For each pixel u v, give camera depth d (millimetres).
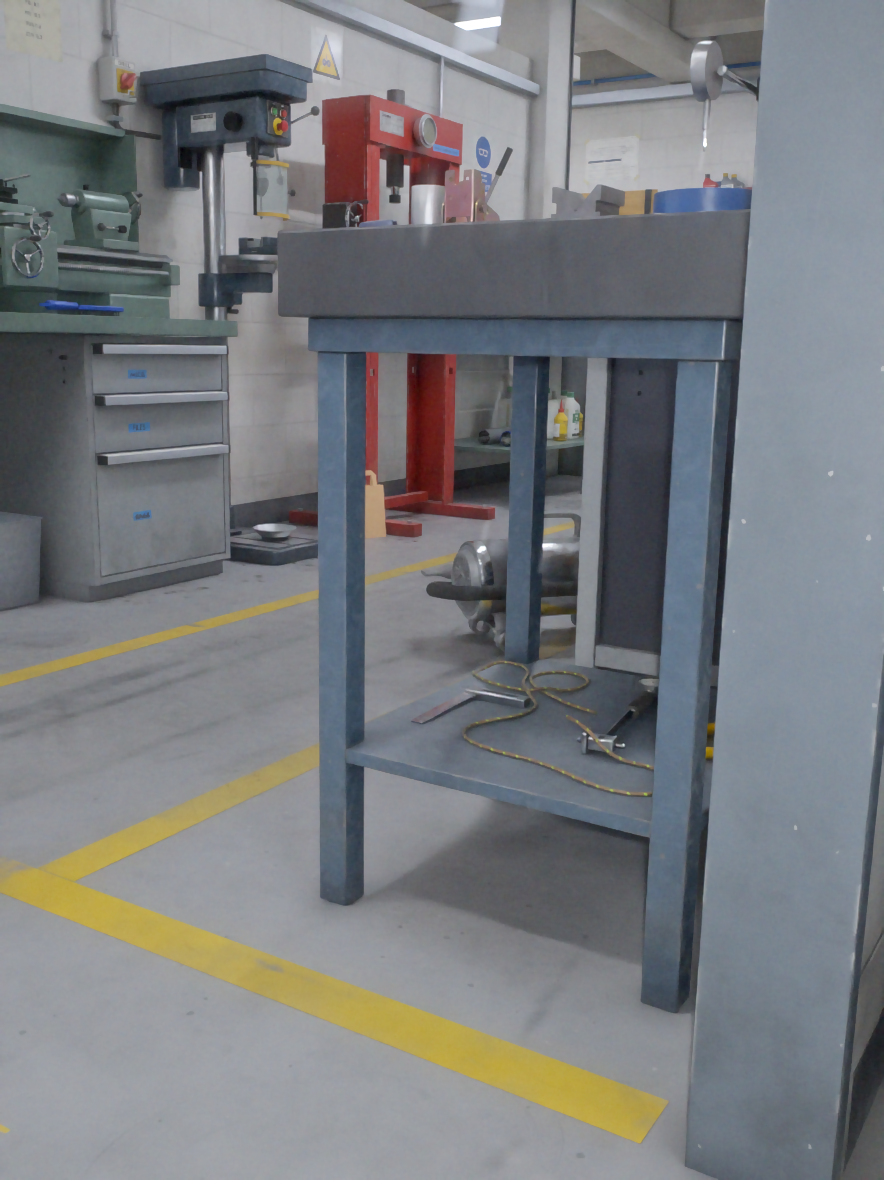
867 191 847
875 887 1021
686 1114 1139
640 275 1159
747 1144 1028
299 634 2981
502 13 6177
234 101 3756
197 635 2953
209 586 3543
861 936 968
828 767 933
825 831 943
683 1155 1081
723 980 1014
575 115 8659
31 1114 1122
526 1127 1116
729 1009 1016
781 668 940
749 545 937
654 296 1155
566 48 6236
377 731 1570
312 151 4720
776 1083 1004
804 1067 987
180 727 2250
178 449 3440
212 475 3620
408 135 4494
